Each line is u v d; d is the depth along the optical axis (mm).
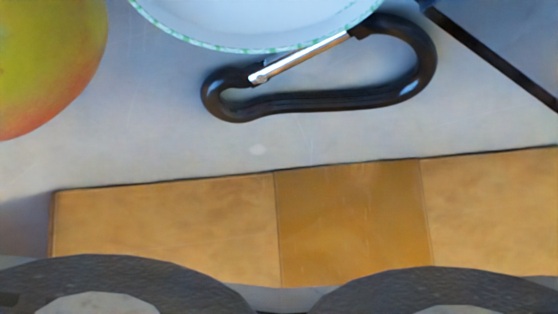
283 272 468
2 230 510
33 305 86
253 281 467
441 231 474
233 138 485
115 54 456
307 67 464
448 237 473
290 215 482
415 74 463
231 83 459
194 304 87
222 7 303
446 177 488
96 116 474
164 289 88
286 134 485
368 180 489
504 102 480
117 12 444
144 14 296
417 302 88
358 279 90
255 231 479
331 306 88
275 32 308
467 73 470
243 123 480
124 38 452
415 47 453
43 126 476
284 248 474
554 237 470
